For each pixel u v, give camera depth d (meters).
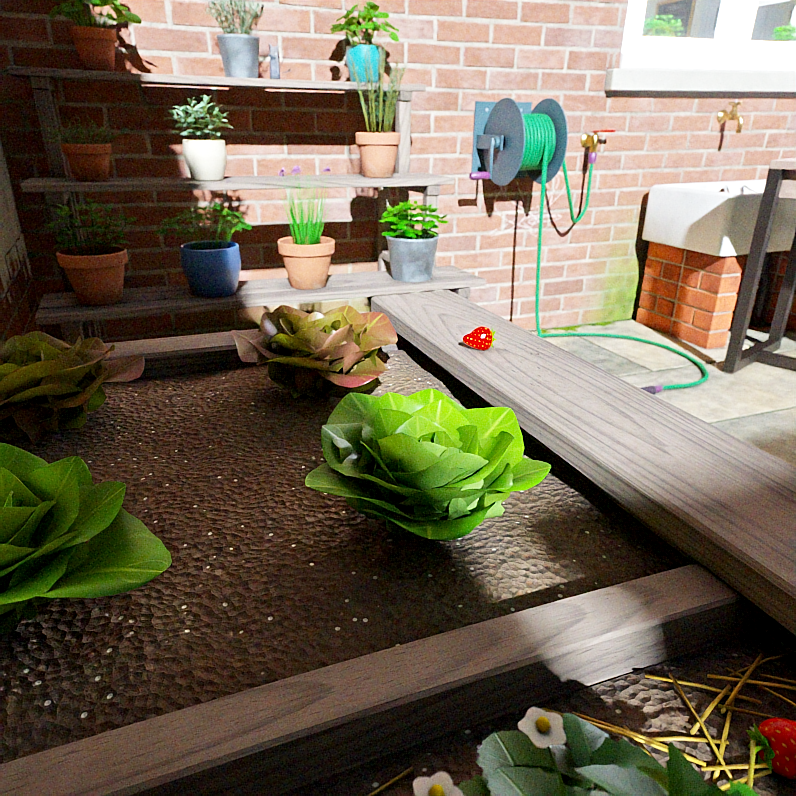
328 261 1.826
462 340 0.835
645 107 2.791
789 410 2.191
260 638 0.438
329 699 0.354
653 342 2.809
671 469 0.529
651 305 3.032
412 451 0.494
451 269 2.097
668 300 2.934
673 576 0.452
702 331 2.778
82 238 2.130
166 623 0.445
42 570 0.398
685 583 0.446
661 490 0.499
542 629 0.403
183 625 0.444
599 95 2.694
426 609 0.459
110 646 0.425
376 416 0.533
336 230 2.495
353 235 2.527
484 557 0.513
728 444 0.572
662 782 0.251
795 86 2.979
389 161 2.021
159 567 0.410
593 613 0.417
